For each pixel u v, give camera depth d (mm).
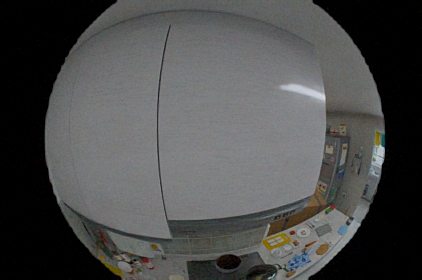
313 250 608
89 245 336
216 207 443
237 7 318
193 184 418
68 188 309
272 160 458
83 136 325
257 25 392
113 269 288
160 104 372
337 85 877
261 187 464
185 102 385
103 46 289
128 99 351
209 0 280
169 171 400
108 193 366
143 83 354
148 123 372
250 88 413
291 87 440
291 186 495
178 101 381
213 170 424
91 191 349
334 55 427
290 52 425
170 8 306
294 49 427
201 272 657
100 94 325
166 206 411
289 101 444
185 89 380
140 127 369
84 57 267
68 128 298
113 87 333
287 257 711
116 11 178
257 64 407
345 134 2010
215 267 725
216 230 461
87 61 279
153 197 400
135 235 418
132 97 353
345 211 1701
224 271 622
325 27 233
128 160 372
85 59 272
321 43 387
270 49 409
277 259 727
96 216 358
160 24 331
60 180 286
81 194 335
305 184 513
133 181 382
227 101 405
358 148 1734
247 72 405
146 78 353
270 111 434
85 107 314
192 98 387
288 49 422
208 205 436
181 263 746
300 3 166
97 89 319
